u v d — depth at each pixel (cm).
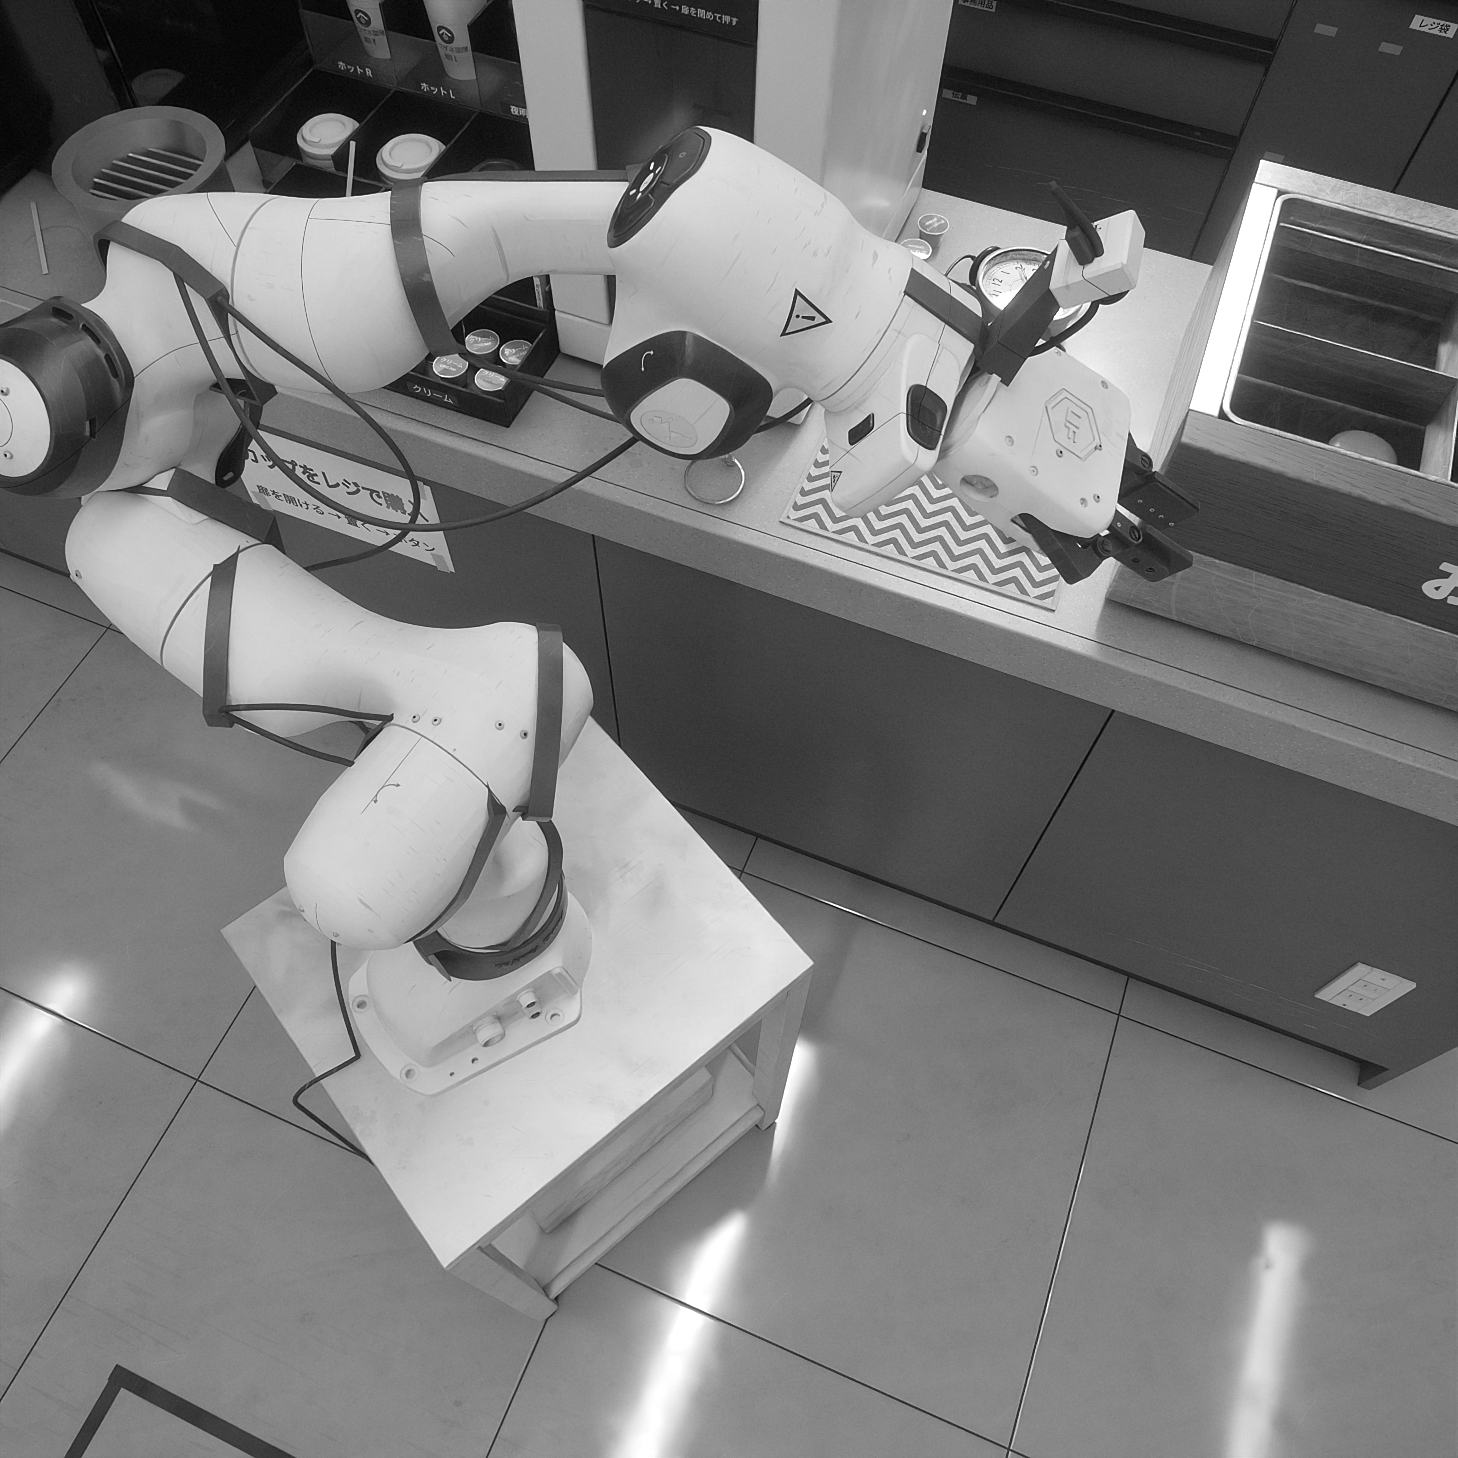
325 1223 160.8
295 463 144.2
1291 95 212.7
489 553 144.1
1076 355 131.9
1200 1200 163.4
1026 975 179.2
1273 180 112.2
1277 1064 172.8
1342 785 112.8
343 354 68.9
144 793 192.8
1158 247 246.6
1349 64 204.9
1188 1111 169.4
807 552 117.7
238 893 184.4
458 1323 154.9
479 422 125.9
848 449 61.2
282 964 109.6
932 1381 152.1
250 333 68.4
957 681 128.3
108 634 208.2
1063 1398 151.3
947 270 134.5
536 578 144.6
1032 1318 155.9
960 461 62.4
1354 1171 165.4
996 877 161.8
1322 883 132.6
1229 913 145.7
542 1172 100.8
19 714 200.0
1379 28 198.6
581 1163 103.9
